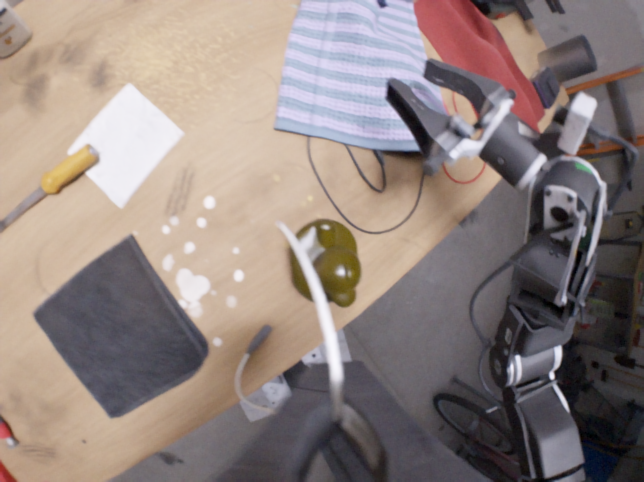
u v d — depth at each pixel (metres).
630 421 1.742
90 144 0.214
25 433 0.188
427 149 0.216
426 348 1.525
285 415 0.082
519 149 0.187
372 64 0.301
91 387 0.223
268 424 0.078
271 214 0.300
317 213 0.317
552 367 0.250
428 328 1.519
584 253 0.175
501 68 0.370
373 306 1.383
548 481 0.165
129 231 0.249
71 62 0.206
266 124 0.293
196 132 0.268
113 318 0.236
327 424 0.092
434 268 1.508
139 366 0.245
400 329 1.449
